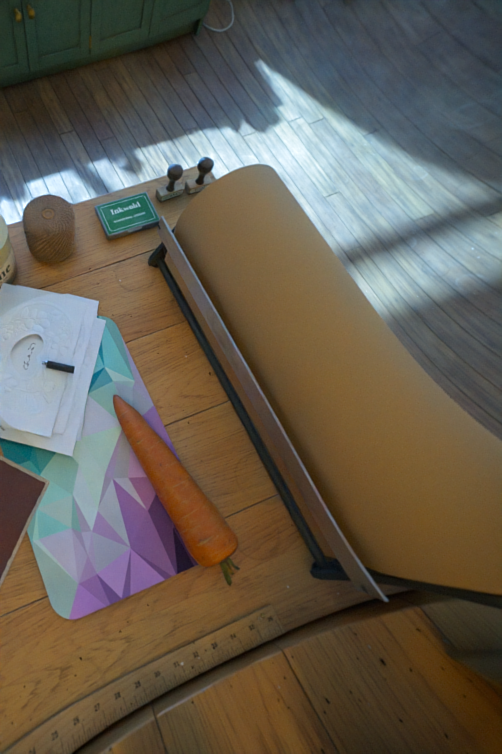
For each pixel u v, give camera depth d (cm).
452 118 196.8
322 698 46.8
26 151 194.6
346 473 41.0
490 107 196.8
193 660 48.6
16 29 184.2
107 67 215.1
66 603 50.6
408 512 38.0
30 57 196.1
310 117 202.0
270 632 49.6
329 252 46.4
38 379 58.4
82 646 49.4
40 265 67.9
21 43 189.5
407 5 218.3
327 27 219.5
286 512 54.6
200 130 199.6
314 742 45.9
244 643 49.2
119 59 217.2
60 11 185.9
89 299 63.9
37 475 55.8
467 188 184.5
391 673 47.8
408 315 164.7
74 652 49.2
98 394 59.8
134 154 194.0
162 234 57.1
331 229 179.3
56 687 48.1
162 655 49.1
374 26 217.0
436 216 180.5
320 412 42.4
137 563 52.2
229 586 51.6
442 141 193.3
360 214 182.0
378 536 39.8
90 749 46.2
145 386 60.7
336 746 46.0
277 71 212.7
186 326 64.1
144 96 207.7
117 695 47.5
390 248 175.7
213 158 193.3
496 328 162.4
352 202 184.3
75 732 46.6
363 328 42.1
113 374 60.9
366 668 47.8
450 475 37.3
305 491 45.1
